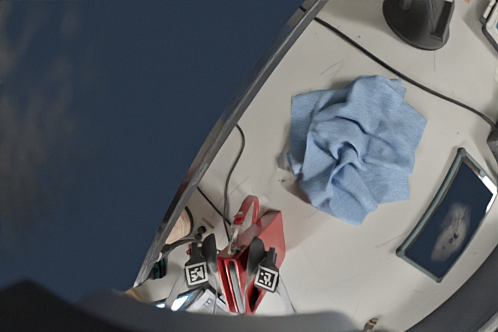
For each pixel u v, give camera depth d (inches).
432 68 7.50
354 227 10.54
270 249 6.83
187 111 3.07
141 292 21.88
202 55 2.44
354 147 9.44
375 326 10.04
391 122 8.95
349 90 8.99
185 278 5.36
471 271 6.80
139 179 3.18
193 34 2.05
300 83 11.00
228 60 2.92
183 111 2.99
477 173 6.58
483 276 5.62
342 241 10.89
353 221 10.02
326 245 11.32
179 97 2.70
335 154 9.60
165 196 4.36
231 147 13.27
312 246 11.69
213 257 6.25
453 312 6.25
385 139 8.96
